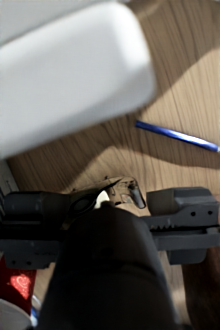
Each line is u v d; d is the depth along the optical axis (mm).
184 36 215
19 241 158
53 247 159
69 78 57
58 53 54
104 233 115
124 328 59
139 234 124
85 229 124
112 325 60
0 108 60
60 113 61
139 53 56
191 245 157
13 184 276
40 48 54
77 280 83
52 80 57
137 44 55
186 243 157
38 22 70
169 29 213
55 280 95
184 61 226
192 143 256
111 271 86
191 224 161
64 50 54
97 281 80
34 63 55
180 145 266
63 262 103
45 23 71
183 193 171
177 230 165
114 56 55
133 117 252
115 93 59
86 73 57
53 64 56
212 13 202
